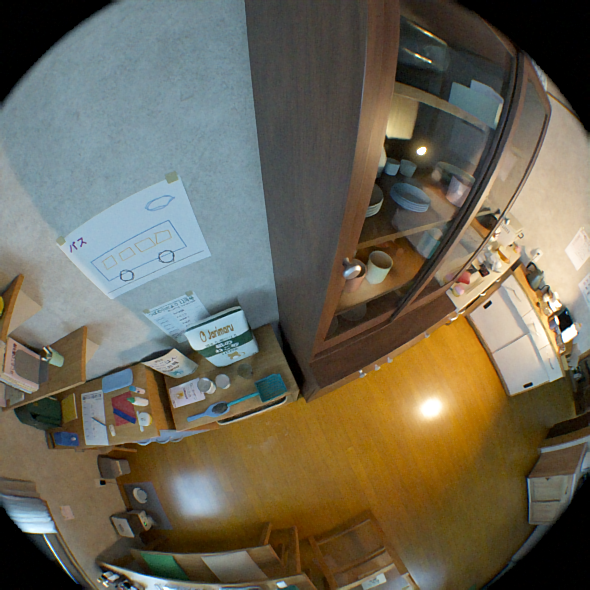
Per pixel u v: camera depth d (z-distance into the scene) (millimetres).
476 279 898
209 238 528
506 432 1019
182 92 216
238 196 462
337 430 1307
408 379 1452
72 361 460
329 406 1400
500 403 1190
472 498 779
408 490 994
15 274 239
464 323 1656
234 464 1197
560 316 674
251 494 1078
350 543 809
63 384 416
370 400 1400
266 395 891
